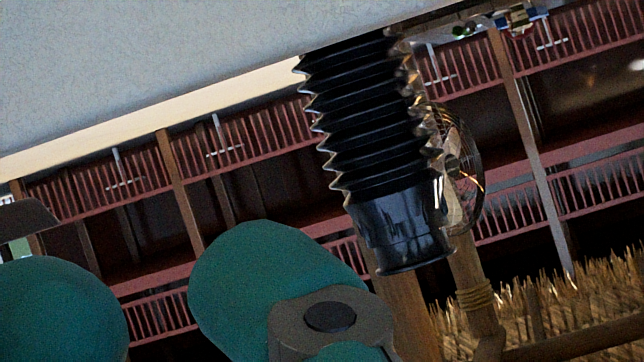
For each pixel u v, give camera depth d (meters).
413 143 0.468
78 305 0.173
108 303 0.179
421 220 0.473
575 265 7.728
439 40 6.471
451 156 4.490
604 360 7.229
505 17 5.629
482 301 7.031
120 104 0.244
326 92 0.475
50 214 1.882
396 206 0.469
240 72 0.246
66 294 0.173
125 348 0.180
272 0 0.235
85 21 0.242
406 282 4.937
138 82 0.241
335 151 0.480
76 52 0.243
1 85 0.247
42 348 0.168
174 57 0.240
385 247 0.478
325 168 0.480
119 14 0.241
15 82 0.246
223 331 0.205
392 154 0.468
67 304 0.172
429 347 4.954
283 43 0.236
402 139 0.467
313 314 0.193
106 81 0.243
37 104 0.246
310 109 0.477
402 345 4.956
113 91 0.243
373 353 0.185
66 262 0.181
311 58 0.469
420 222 0.472
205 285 0.209
